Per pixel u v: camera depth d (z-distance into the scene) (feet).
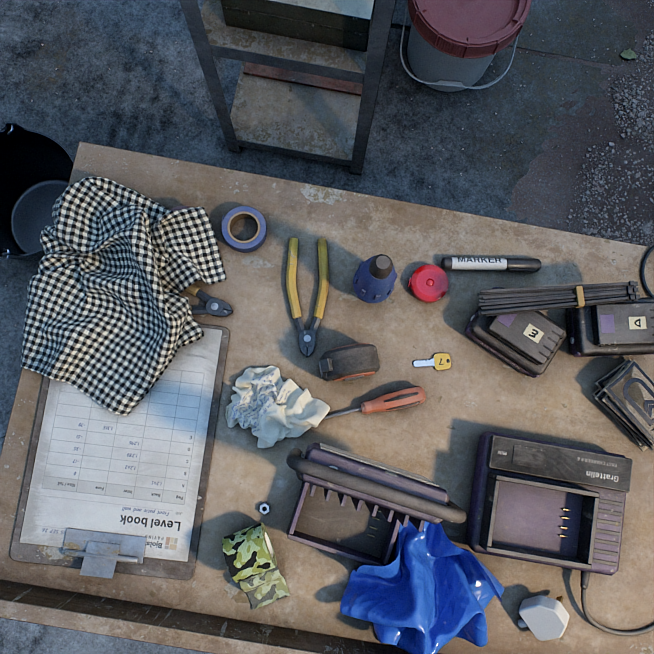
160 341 2.321
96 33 5.590
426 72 5.475
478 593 2.360
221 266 2.500
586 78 5.760
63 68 5.529
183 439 2.389
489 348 2.441
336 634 2.329
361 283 2.266
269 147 5.278
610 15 5.861
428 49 5.153
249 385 2.434
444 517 1.717
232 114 5.262
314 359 2.471
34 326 2.432
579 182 5.602
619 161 5.644
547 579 2.394
